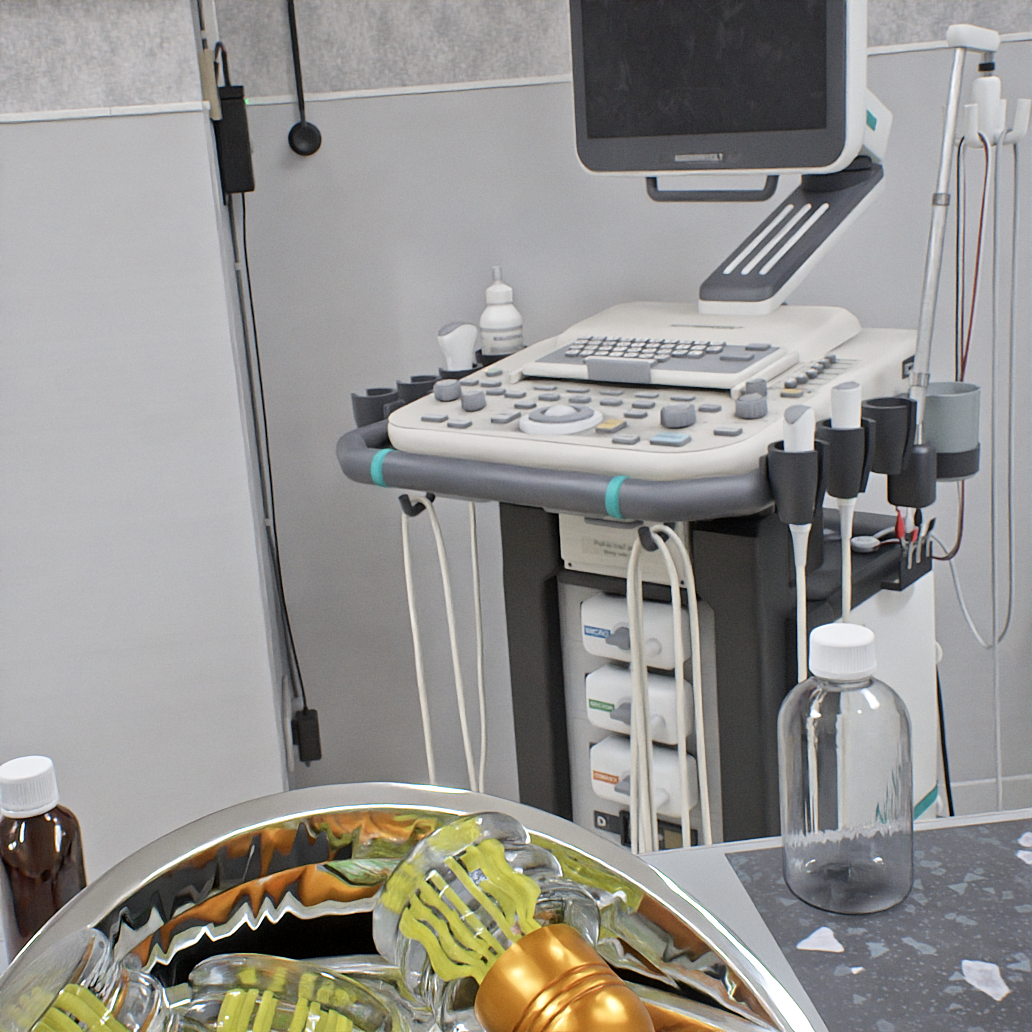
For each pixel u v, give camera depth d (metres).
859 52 1.631
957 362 1.738
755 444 1.473
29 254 1.943
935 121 2.288
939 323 2.367
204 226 1.961
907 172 2.302
